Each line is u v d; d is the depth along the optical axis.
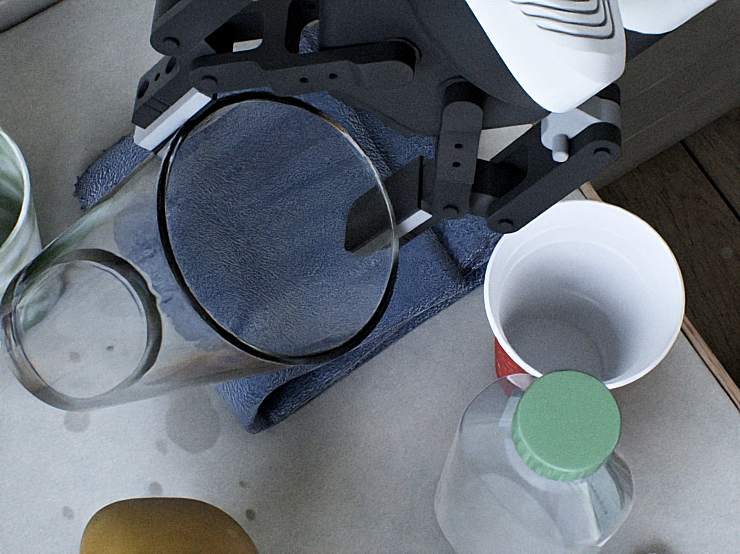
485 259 0.835
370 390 0.823
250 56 0.537
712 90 1.754
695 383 0.830
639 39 0.487
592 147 0.560
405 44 0.526
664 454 0.819
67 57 0.871
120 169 0.817
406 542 0.801
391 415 0.820
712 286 1.805
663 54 1.555
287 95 0.541
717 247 1.818
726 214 1.830
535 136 0.587
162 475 0.807
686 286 1.804
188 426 0.815
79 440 0.811
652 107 1.681
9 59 0.870
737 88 1.803
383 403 0.821
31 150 0.855
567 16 0.430
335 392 0.822
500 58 0.492
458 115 0.539
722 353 1.782
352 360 0.809
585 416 0.625
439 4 0.491
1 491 0.802
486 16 0.438
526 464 0.634
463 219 0.834
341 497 0.807
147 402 0.817
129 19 0.879
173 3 0.533
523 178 0.606
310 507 0.805
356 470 0.811
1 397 0.816
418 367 0.828
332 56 0.528
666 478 0.815
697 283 1.805
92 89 0.866
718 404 0.827
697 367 0.833
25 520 0.798
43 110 0.862
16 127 0.858
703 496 0.813
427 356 0.829
